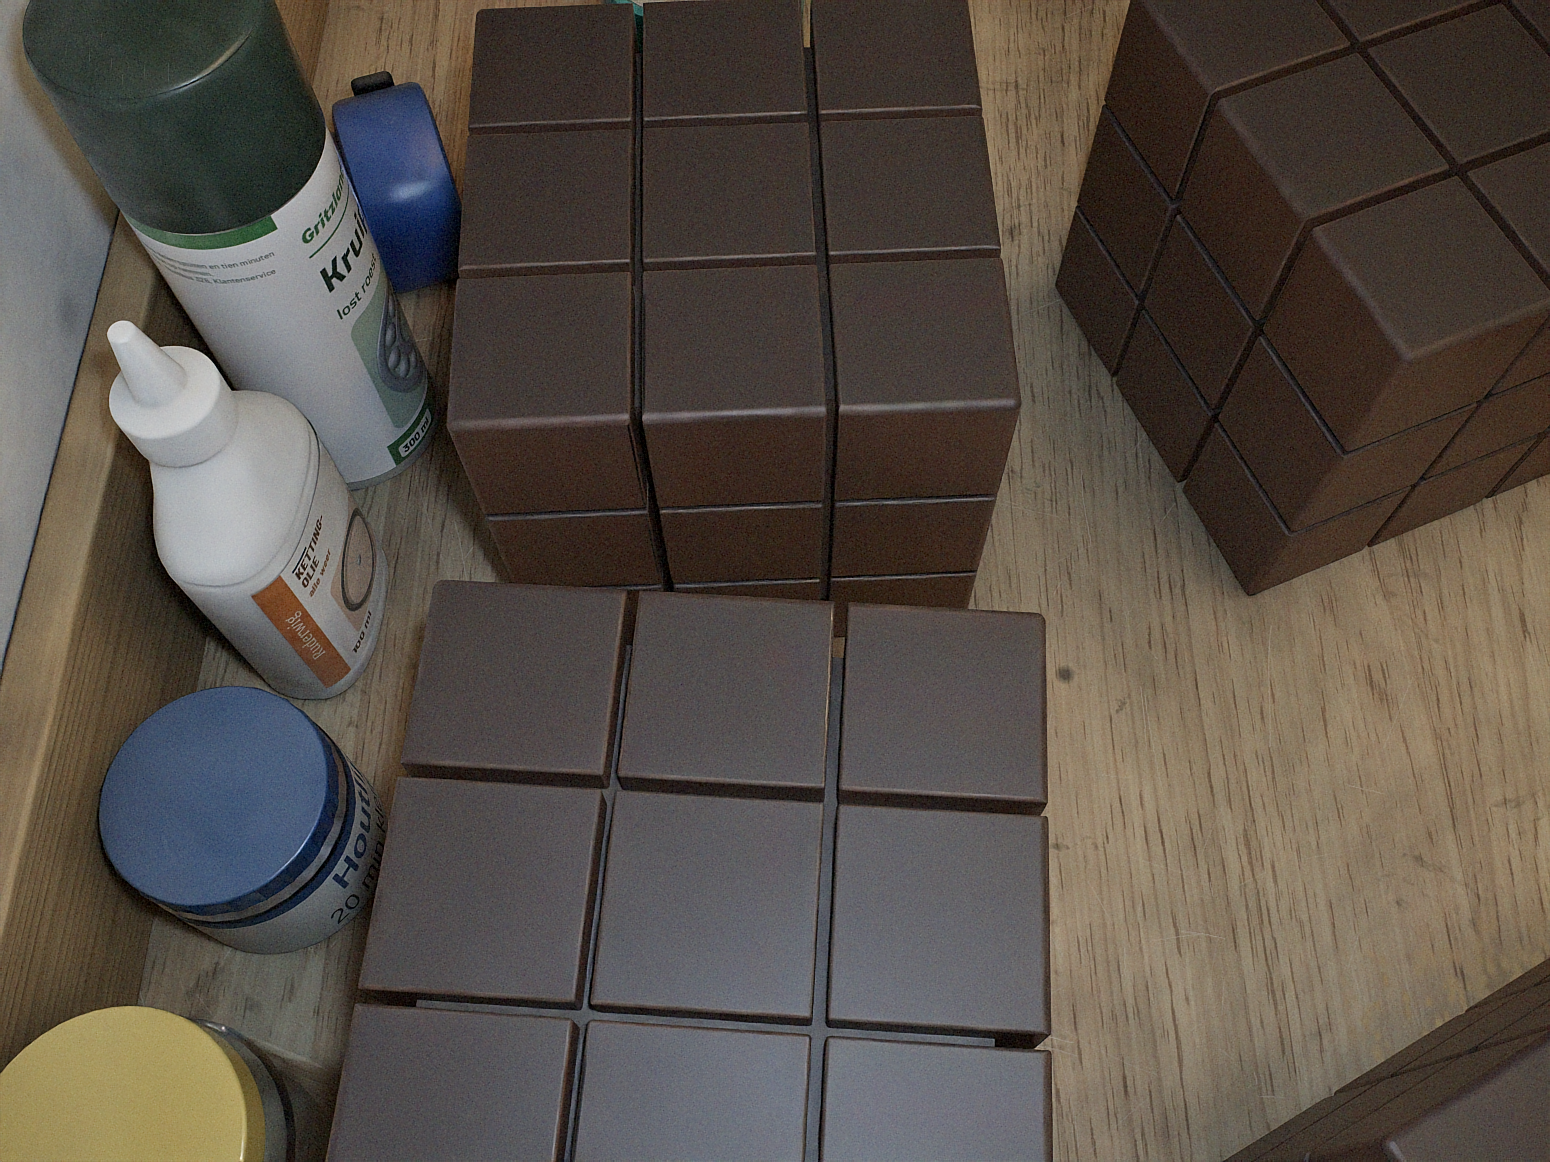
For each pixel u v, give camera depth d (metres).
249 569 0.409
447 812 0.324
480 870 0.318
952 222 0.395
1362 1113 0.347
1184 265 0.465
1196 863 0.468
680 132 0.410
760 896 0.315
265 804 0.411
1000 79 0.616
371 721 0.493
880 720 0.332
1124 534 0.521
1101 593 0.511
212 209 0.392
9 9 0.432
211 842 0.406
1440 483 0.482
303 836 0.407
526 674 0.338
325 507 0.440
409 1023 0.304
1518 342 0.395
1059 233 0.580
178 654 0.482
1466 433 0.446
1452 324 0.378
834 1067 0.299
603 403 0.370
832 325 0.382
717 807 0.324
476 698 0.336
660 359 0.376
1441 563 0.515
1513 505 0.524
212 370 0.378
